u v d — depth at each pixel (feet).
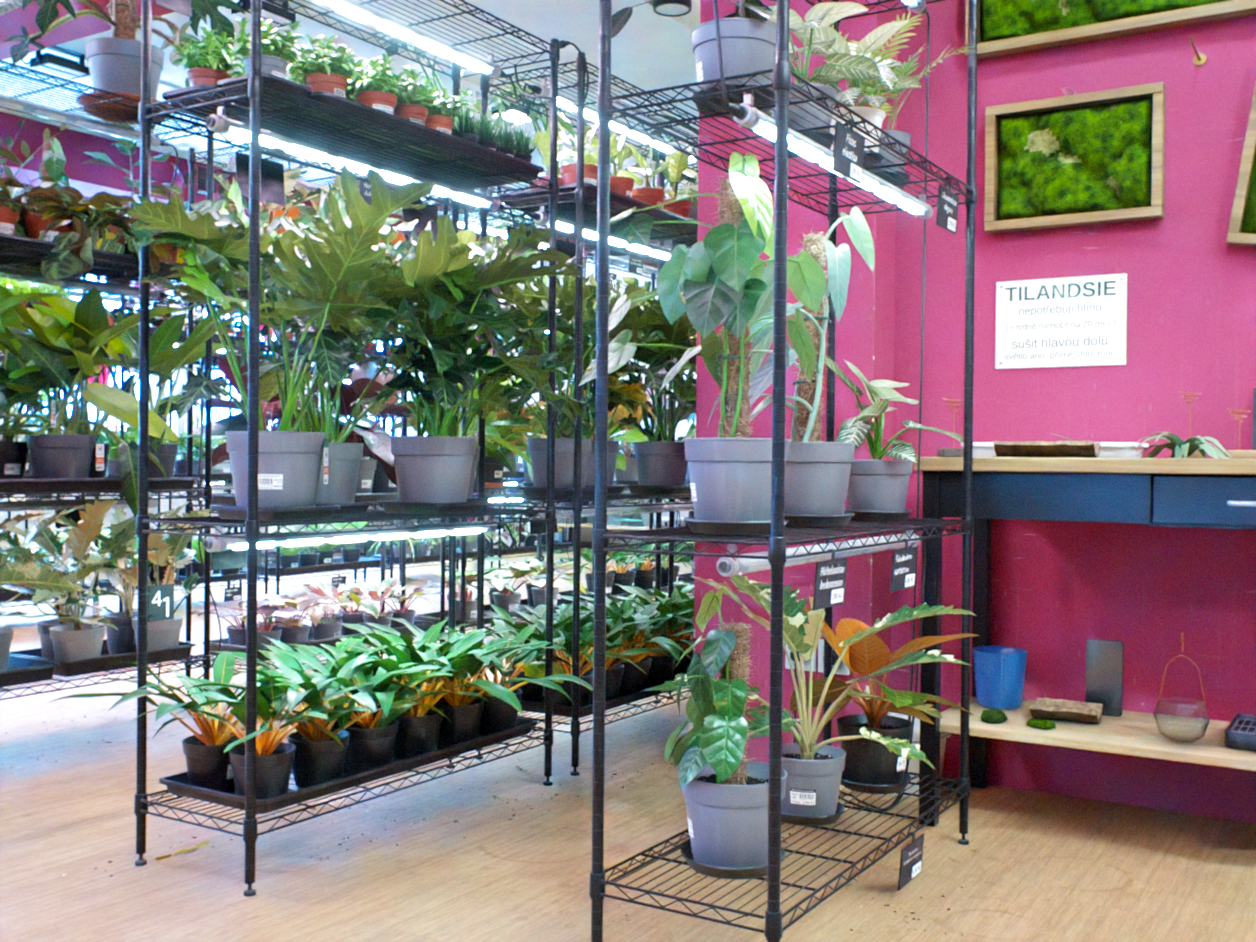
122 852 8.084
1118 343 9.478
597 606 6.386
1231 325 9.077
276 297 8.812
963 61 10.116
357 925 6.856
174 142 27.015
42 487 10.721
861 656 8.139
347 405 14.318
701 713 6.646
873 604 10.093
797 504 7.290
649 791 9.704
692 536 6.276
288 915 6.996
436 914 7.033
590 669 10.831
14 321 11.016
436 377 8.690
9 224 10.494
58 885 7.450
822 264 7.440
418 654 9.178
